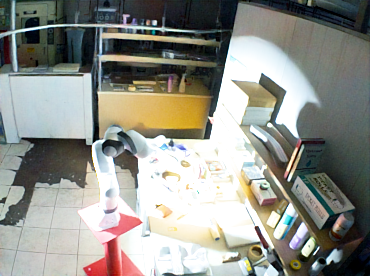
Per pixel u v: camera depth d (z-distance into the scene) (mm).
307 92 1295
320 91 1195
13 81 3219
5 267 1948
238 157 1784
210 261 1505
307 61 1284
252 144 1417
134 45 6292
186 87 4103
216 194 2018
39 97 3427
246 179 1630
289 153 1354
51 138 3965
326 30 1118
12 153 3463
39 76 3280
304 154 1079
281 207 1329
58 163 3470
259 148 1390
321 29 1153
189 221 1782
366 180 892
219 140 2524
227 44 6720
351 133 993
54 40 4866
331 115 1120
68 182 3181
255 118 1598
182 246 1568
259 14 1756
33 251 2203
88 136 3852
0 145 3567
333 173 1094
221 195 2032
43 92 3405
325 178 1048
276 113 1591
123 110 3787
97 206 1677
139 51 5477
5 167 3172
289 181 1149
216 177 2222
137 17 5954
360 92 937
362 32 924
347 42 989
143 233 2608
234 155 1875
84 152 3786
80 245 2409
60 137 3809
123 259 2349
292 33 1397
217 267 1392
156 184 2066
